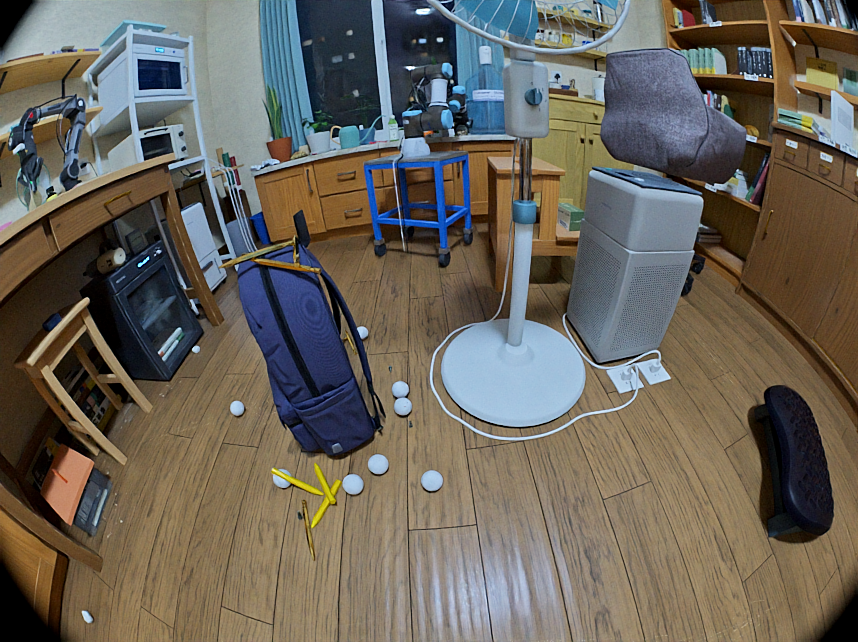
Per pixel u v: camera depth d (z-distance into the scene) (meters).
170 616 0.161
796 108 0.392
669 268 0.571
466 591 0.332
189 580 0.259
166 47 0.573
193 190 1.420
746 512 0.277
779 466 0.292
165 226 0.922
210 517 0.404
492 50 1.394
